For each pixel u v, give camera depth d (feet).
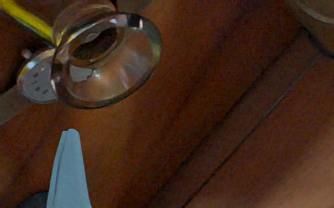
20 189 1.526
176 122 1.614
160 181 1.752
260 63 1.604
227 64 1.552
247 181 1.621
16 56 1.262
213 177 1.690
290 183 1.543
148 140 1.613
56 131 1.449
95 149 1.548
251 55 1.569
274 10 1.498
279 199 1.554
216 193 1.674
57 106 1.400
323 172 1.493
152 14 1.344
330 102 1.515
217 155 1.695
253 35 1.524
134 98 1.489
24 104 1.324
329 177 1.481
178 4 1.357
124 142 1.578
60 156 0.436
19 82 1.265
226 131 1.691
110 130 1.526
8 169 1.463
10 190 1.513
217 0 1.398
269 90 1.630
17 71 1.288
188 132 1.662
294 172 1.542
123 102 1.482
